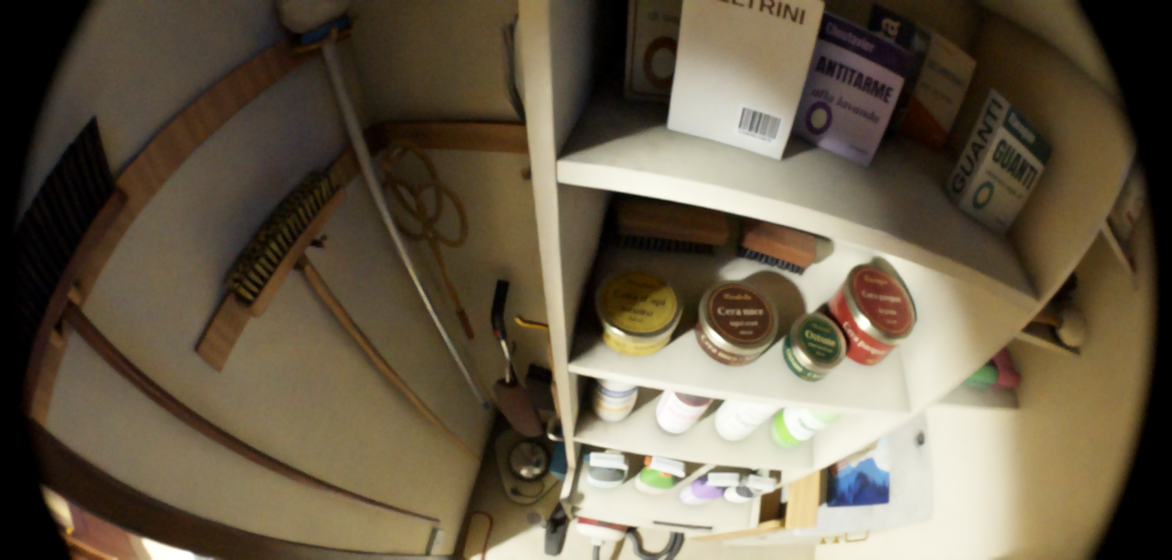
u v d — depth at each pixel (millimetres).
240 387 407
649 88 286
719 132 251
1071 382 265
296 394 547
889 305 418
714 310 451
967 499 566
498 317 918
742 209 230
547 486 1590
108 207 115
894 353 455
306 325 567
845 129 246
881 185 244
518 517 1546
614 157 239
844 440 563
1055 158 121
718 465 981
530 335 1156
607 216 602
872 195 233
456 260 942
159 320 247
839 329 456
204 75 231
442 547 1288
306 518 543
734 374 448
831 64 211
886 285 440
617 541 1480
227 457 362
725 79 217
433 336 1095
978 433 626
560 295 350
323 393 627
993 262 197
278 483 478
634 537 1465
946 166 301
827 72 218
